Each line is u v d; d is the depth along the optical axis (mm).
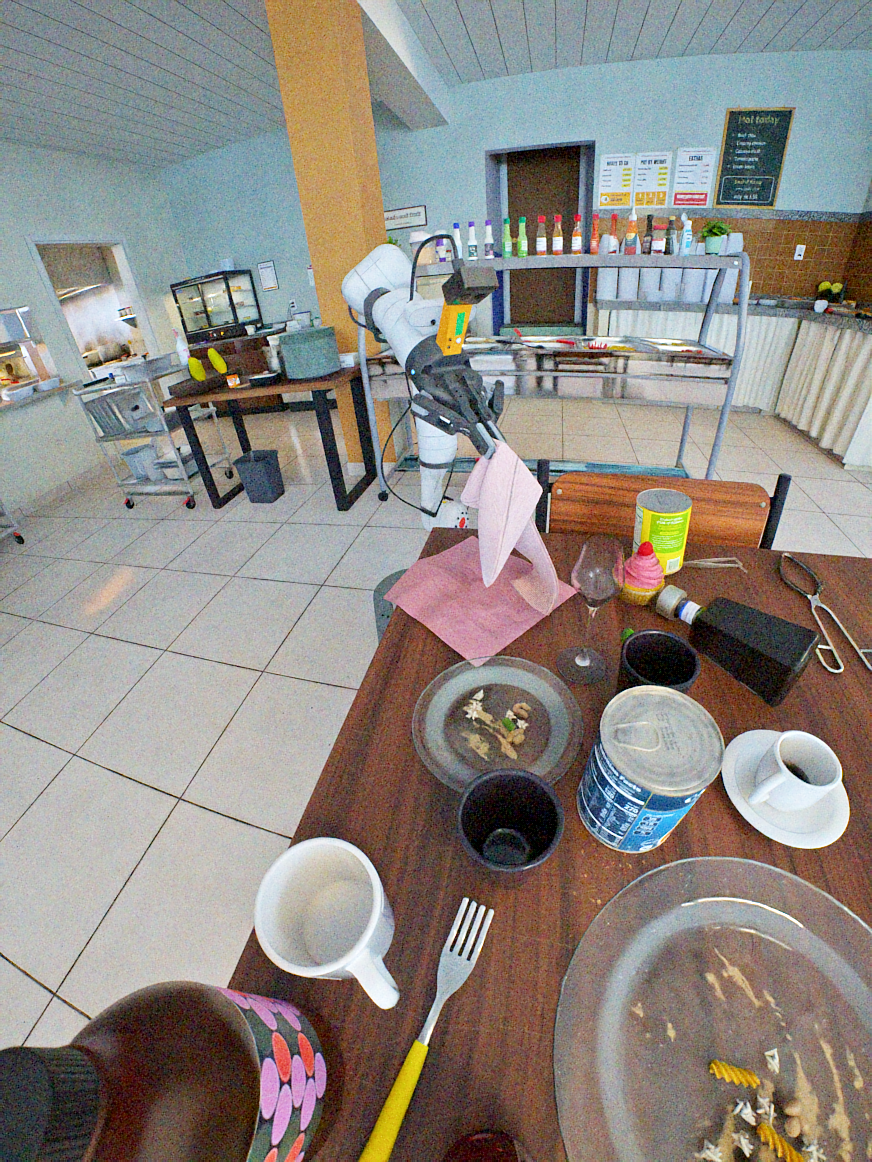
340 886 299
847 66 2210
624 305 3264
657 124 2772
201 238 4130
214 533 2410
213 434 4284
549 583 536
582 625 521
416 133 3192
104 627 1782
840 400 2470
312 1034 193
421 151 3278
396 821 349
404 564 1974
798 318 2912
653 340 2071
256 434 4032
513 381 1919
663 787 245
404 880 308
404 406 2691
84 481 3618
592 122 2871
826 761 296
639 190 3099
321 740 1261
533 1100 195
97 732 1309
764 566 580
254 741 1267
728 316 3108
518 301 4916
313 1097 164
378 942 235
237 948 810
